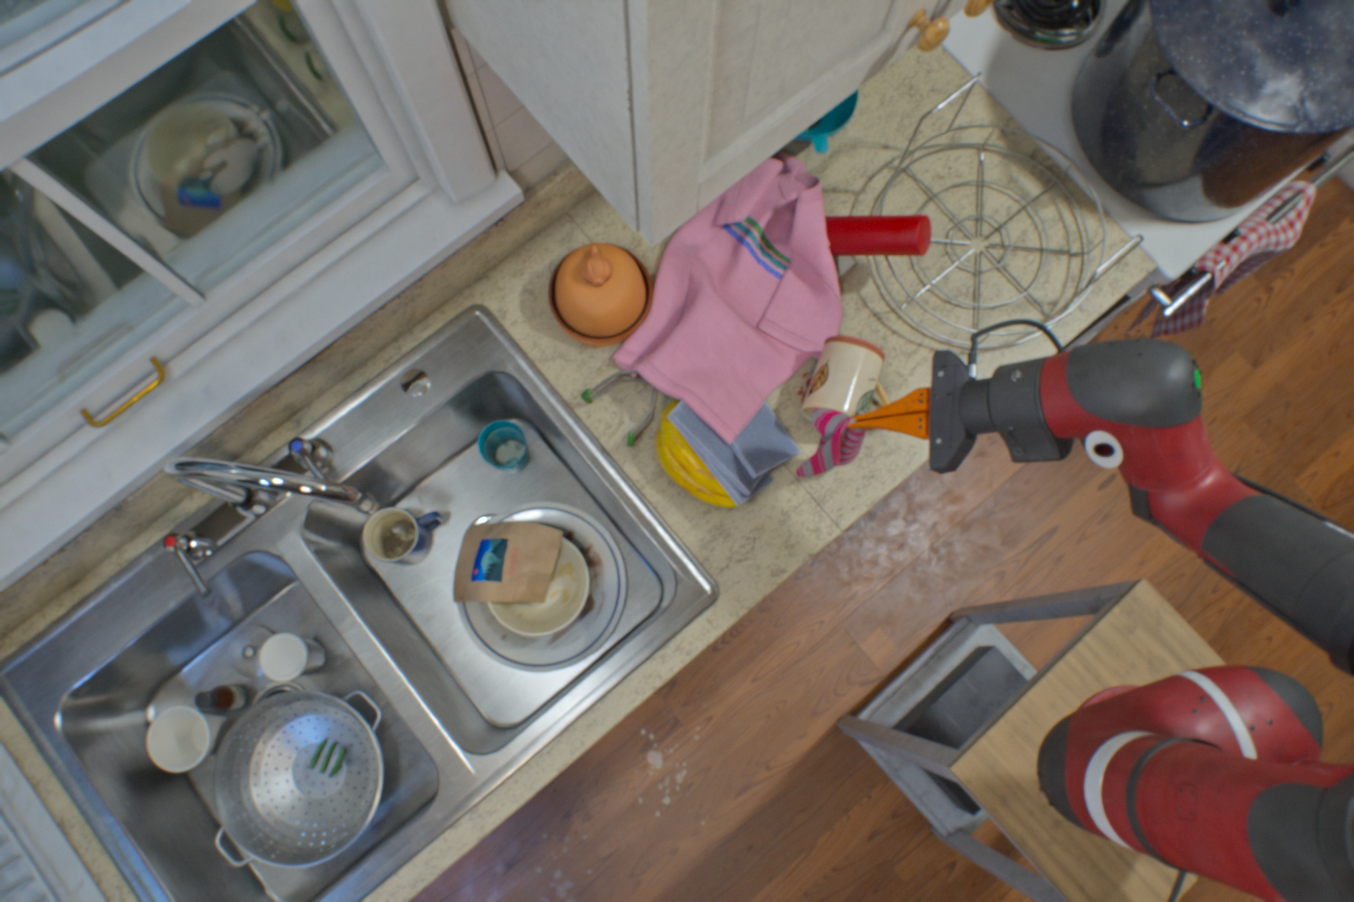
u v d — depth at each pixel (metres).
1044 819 1.252
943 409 0.985
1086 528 2.201
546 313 1.332
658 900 2.027
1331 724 2.115
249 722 1.325
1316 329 2.306
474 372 1.310
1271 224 1.530
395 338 1.312
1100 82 1.297
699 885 2.034
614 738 2.094
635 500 1.275
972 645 1.996
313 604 1.433
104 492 1.086
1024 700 1.283
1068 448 0.937
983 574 2.177
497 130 1.097
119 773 1.252
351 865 1.356
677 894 2.030
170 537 1.187
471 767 1.204
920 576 2.174
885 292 1.343
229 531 1.248
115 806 1.199
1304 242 2.353
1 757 1.196
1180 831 0.704
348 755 1.370
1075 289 1.346
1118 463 0.885
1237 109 1.124
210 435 1.189
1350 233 2.359
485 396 1.380
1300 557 0.753
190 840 1.282
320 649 1.399
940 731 1.862
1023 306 1.340
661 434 1.269
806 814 2.066
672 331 1.268
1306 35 1.121
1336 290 2.328
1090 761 0.858
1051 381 0.884
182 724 1.359
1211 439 2.247
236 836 1.270
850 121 1.396
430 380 1.307
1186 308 1.651
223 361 1.119
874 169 1.381
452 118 1.004
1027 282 1.347
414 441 1.339
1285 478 2.229
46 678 1.220
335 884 1.217
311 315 1.132
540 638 1.419
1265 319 2.310
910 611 2.158
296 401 1.265
